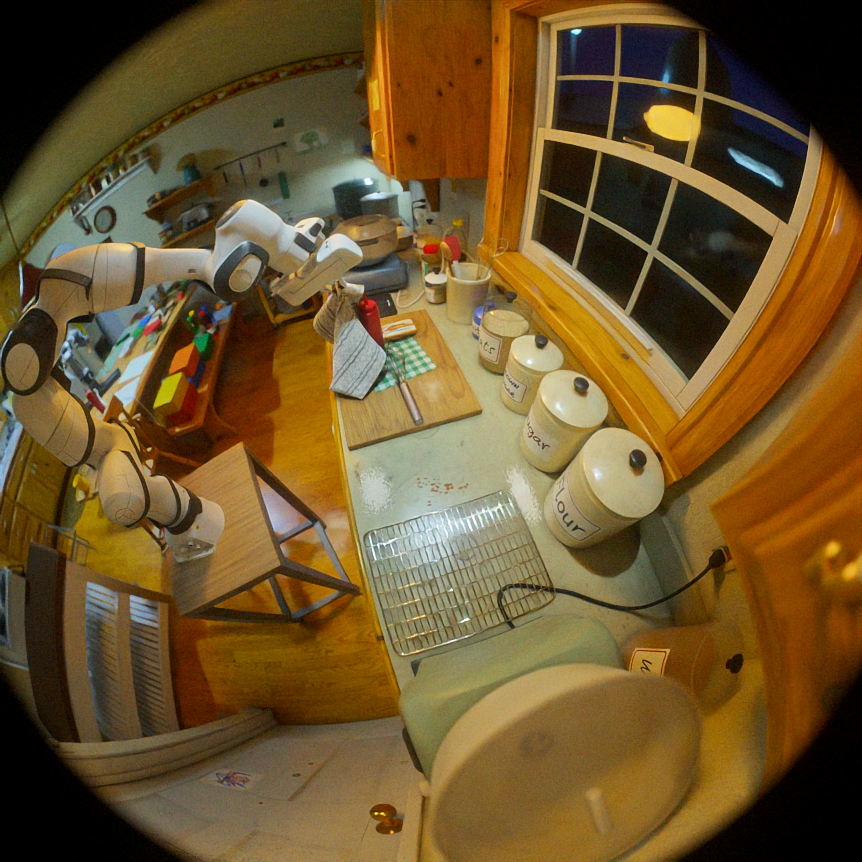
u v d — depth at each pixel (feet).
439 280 3.104
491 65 1.233
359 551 1.873
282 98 3.460
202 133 3.269
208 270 1.237
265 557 2.053
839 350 0.291
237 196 5.380
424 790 0.583
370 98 1.871
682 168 0.780
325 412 6.348
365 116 3.581
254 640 3.725
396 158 2.054
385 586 1.743
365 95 3.993
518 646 1.002
